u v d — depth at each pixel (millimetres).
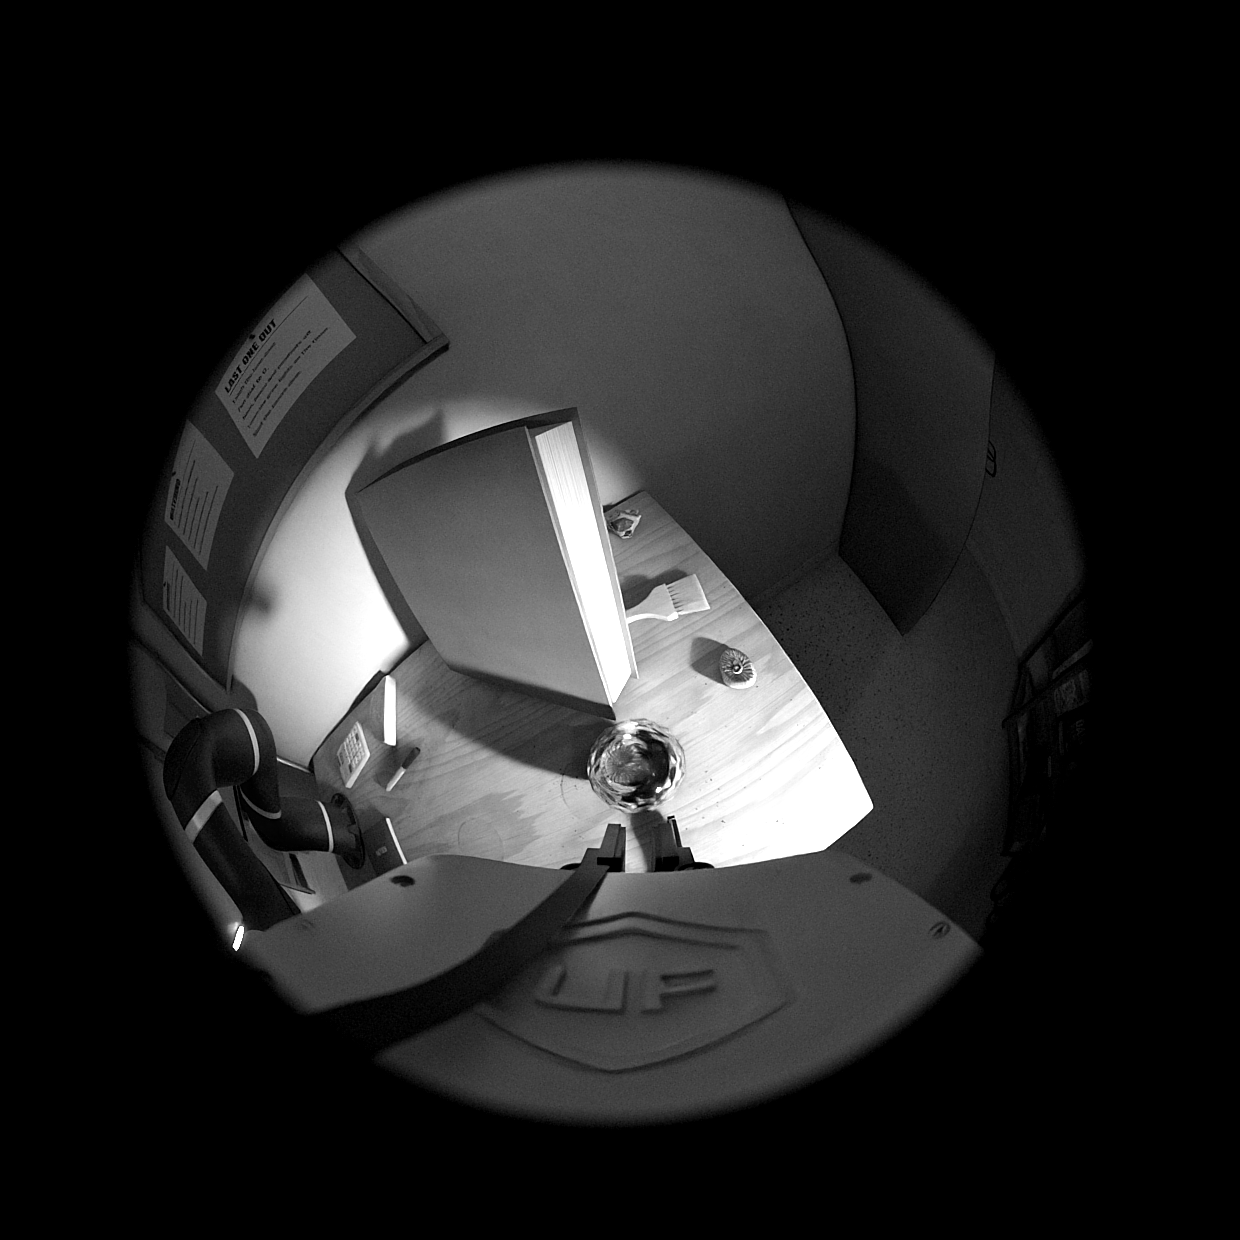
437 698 541
